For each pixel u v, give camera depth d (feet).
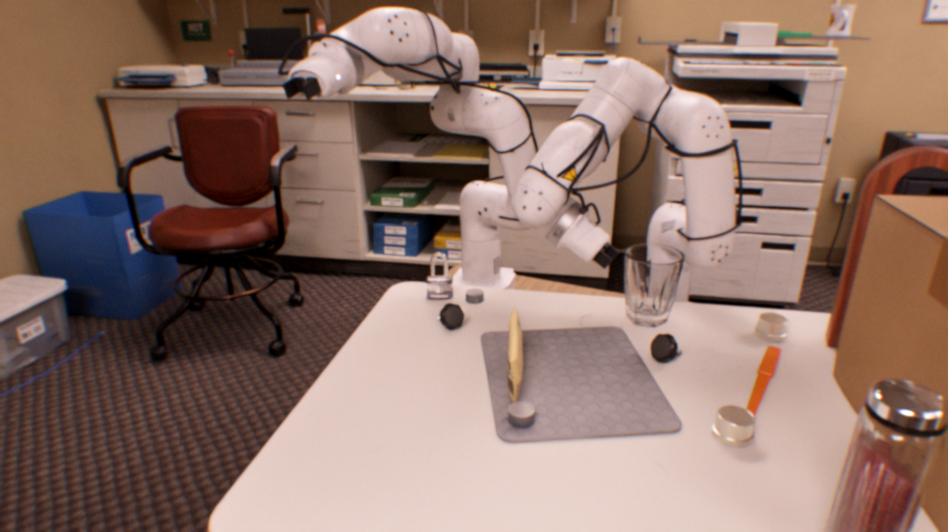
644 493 2.003
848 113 9.241
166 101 9.171
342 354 2.841
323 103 8.703
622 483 2.047
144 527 4.989
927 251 1.968
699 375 2.658
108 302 8.386
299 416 2.401
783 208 8.269
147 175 9.735
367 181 9.453
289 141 9.052
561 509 1.941
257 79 9.291
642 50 9.481
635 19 9.332
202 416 6.398
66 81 8.769
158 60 10.599
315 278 9.765
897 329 2.122
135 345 7.790
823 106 7.288
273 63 9.697
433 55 2.901
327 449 2.217
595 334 2.975
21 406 6.553
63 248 8.181
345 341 7.873
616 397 2.484
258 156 7.808
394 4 9.941
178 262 10.433
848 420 2.351
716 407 2.440
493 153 8.500
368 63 2.765
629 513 1.923
